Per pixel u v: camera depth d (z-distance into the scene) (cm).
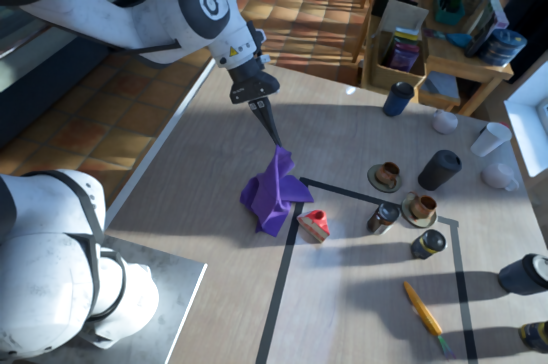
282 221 85.8
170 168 92.9
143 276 66.3
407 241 88.6
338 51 306.3
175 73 252.8
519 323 78.9
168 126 103.3
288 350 68.1
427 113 125.7
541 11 212.3
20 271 34.1
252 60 57.6
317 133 110.2
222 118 108.4
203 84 118.1
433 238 80.5
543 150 205.7
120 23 45.2
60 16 34.9
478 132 122.6
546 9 210.6
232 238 82.1
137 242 78.1
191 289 72.0
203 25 44.4
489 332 76.5
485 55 179.3
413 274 82.8
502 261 88.9
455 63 179.3
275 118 112.0
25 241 36.1
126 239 78.2
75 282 36.6
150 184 88.7
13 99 186.5
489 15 196.6
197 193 88.9
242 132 105.7
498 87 251.2
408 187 100.8
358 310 75.3
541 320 80.2
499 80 183.1
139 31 47.0
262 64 64.6
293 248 82.7
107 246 75.4
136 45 47.8
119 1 45.9
